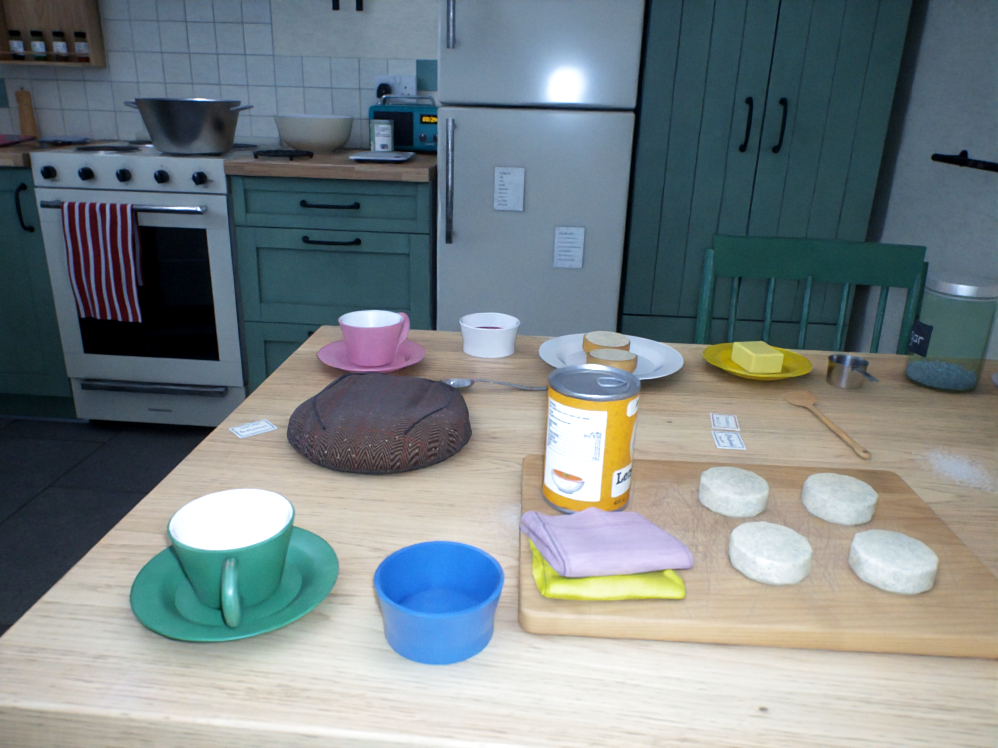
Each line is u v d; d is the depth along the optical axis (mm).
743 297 2357
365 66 2684
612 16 2028
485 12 2050
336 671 493
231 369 2477
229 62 2718
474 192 2217
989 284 962
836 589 560
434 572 562
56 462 2406
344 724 452
